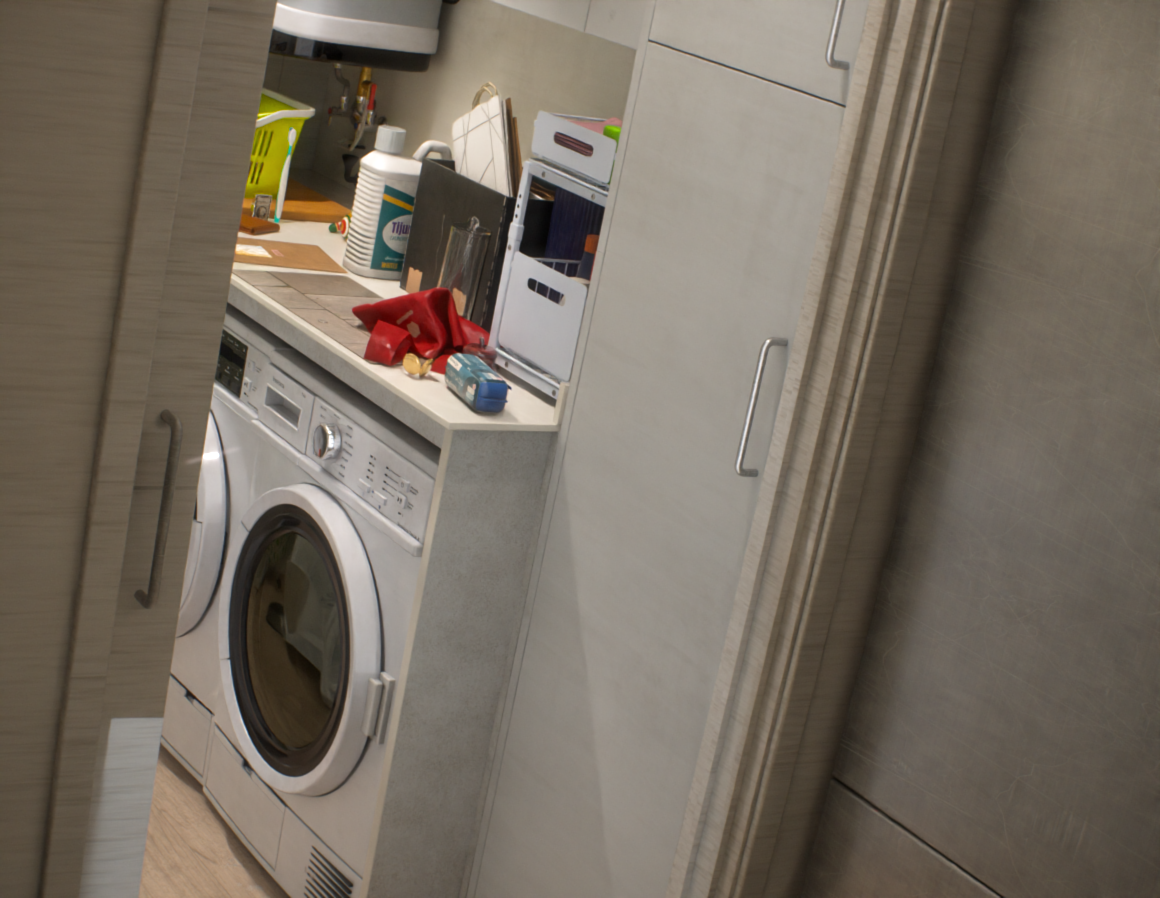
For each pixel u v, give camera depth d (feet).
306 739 11.975
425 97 15.178
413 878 11.458
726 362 9.838
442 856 11.513
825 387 9.021
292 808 11.985
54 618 7.362
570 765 10.813
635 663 10.378
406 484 10.982
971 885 8.755
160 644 7.780
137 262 7.052
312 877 11.803
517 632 11.220
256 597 12.316
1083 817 8.265
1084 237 8.306
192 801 13.008
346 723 11.211
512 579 11.156
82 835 7.645
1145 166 8.052
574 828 10.778
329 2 14.237
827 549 9.113
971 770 8.771
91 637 7.410
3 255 6.845
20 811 7.532
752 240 9.695
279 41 14.270
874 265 8.840
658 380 10.256
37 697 7.425
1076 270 8.339
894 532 9.172
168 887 11.948
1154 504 8.006
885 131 8.732
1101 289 8.233
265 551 12.123
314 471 11.748
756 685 9.364
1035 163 8.520
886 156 8.765
